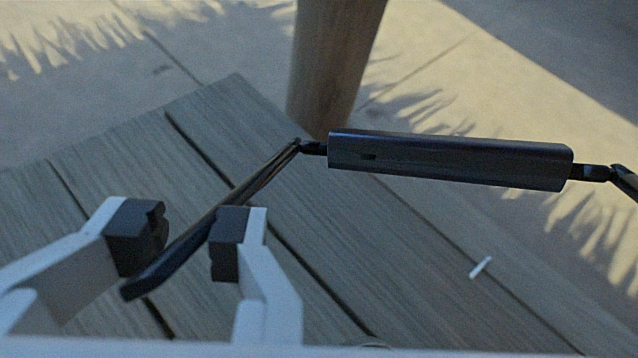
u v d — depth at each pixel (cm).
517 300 69.7
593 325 68.2
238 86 50.6
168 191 38.2
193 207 37.5
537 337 34.9
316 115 74.3
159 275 7.6
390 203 78.3
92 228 8.0
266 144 44.7
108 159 39.5
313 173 43.0
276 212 38.8
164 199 37.6
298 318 6.6
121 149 40.6
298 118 77.7
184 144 42.5
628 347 66.6
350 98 72.8
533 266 74.3
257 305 6.7
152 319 30.5
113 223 8.2
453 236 75.6
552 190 13.1
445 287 36.6
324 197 41.1
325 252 36.8
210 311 31.5
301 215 39.1
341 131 15.4
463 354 5.8
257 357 5.2
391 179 82.7
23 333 6.0
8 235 32.7
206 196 38.6
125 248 8.2
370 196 42.3
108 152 40.1
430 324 34.0
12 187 35.6
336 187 42.3
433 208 79.4
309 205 40.1
